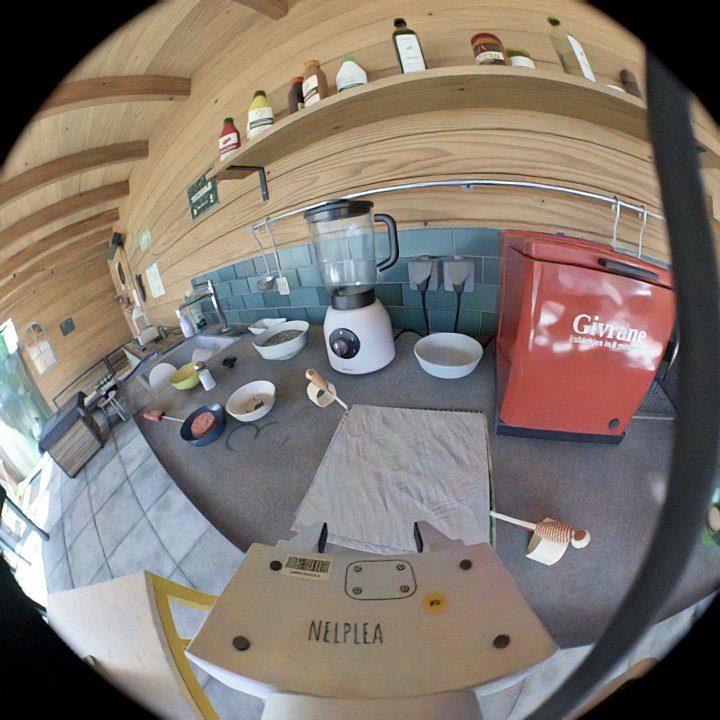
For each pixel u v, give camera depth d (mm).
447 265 510
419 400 434
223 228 789
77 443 1060
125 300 1833
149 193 860
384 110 344
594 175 265
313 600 58
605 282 155
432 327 670
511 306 297
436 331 672
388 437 362
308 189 585
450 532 215
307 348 692
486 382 447
